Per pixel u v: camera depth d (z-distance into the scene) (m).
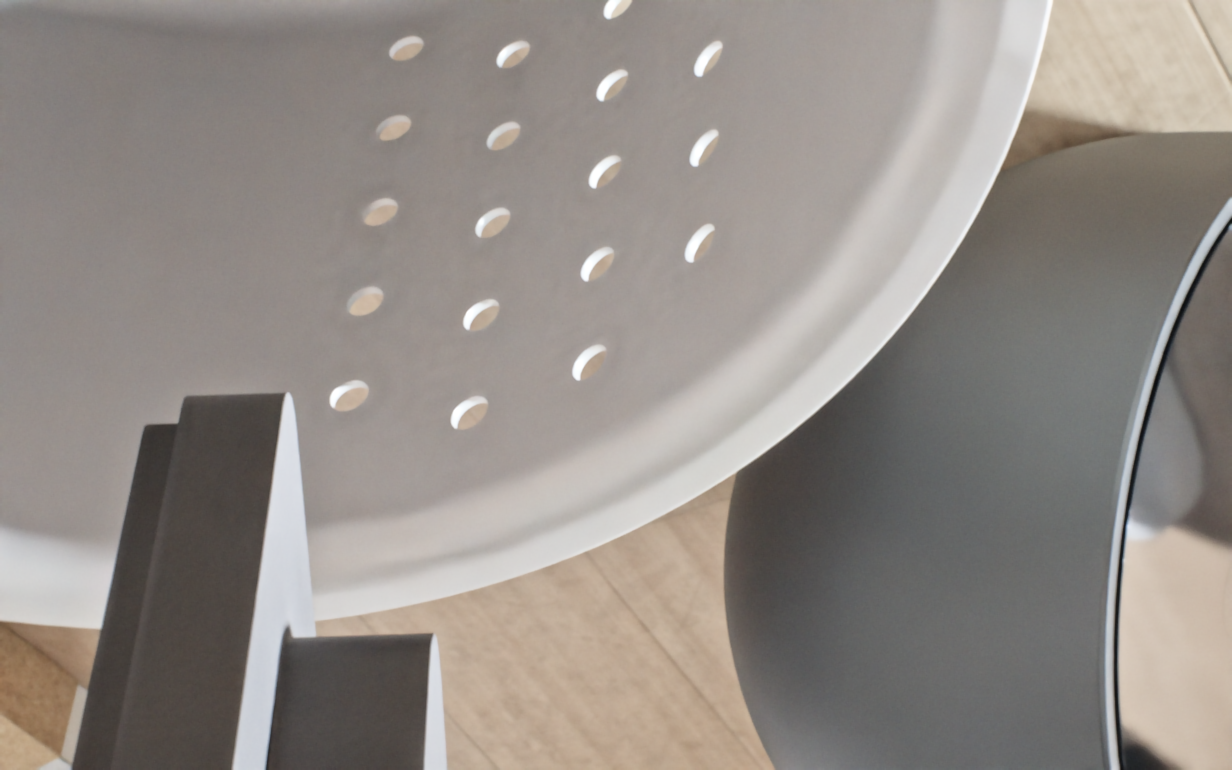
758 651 0.376
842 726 0.361
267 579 0.134
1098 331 0.343
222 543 0.134
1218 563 0.352
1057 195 0.370
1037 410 0.344
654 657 0.492
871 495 0.357
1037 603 0.338
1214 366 0.348
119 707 0.126
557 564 0.477
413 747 0.134
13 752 0.495
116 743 0.122
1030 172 0.381
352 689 0.137
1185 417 0.343
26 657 0.499
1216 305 0.347
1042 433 0.342
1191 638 0.348
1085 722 0.335
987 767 0.346
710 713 0.502
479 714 0.506
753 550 0.377
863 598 0.356
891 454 0.357
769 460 0.378
